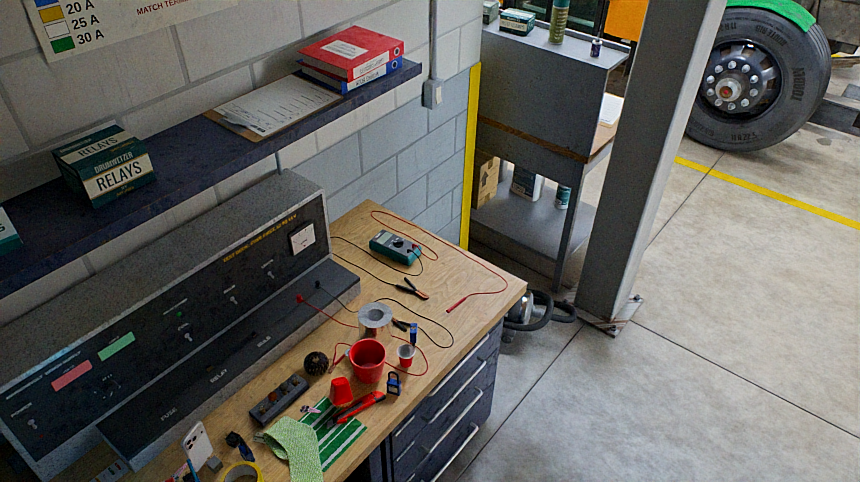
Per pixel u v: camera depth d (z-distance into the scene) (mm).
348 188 2345
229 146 1534
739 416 2768
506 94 2827
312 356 1821
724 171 4247
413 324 1842
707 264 3528
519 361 2983
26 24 1262
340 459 1612
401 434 1943
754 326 3176
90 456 1609
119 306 1525
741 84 4014
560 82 2612
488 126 3024
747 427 2726
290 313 1896
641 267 3501
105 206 1344
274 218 1798
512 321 2956
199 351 1780
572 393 2848
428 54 2383
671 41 2219
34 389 1407
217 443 1642
